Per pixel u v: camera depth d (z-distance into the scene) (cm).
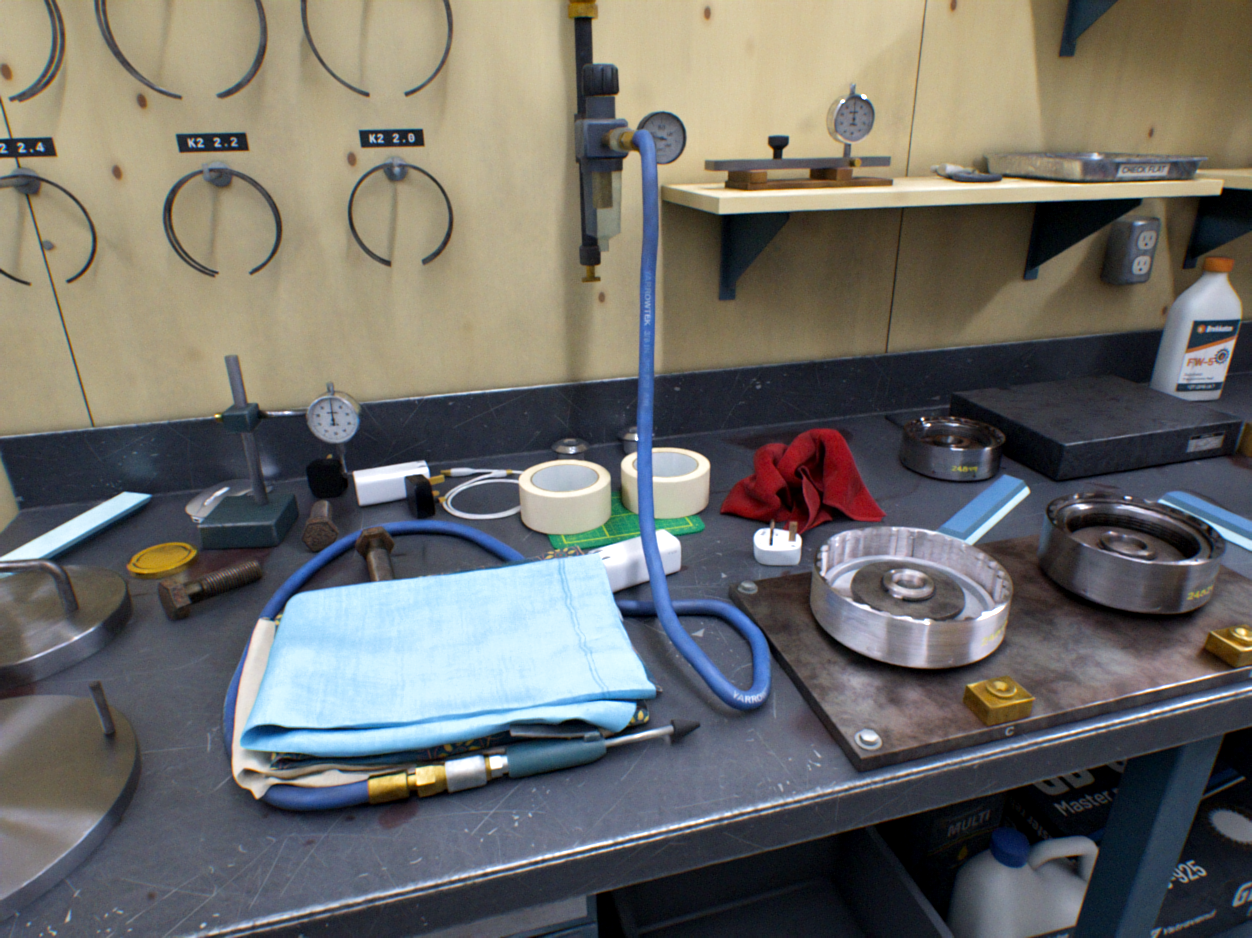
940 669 66.9
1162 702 64.7
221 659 71.8
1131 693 63.7
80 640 71.3
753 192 93.5
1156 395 119.3
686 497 95.0
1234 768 148.5
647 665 70.3
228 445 104.2
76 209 90.6
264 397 104.0
